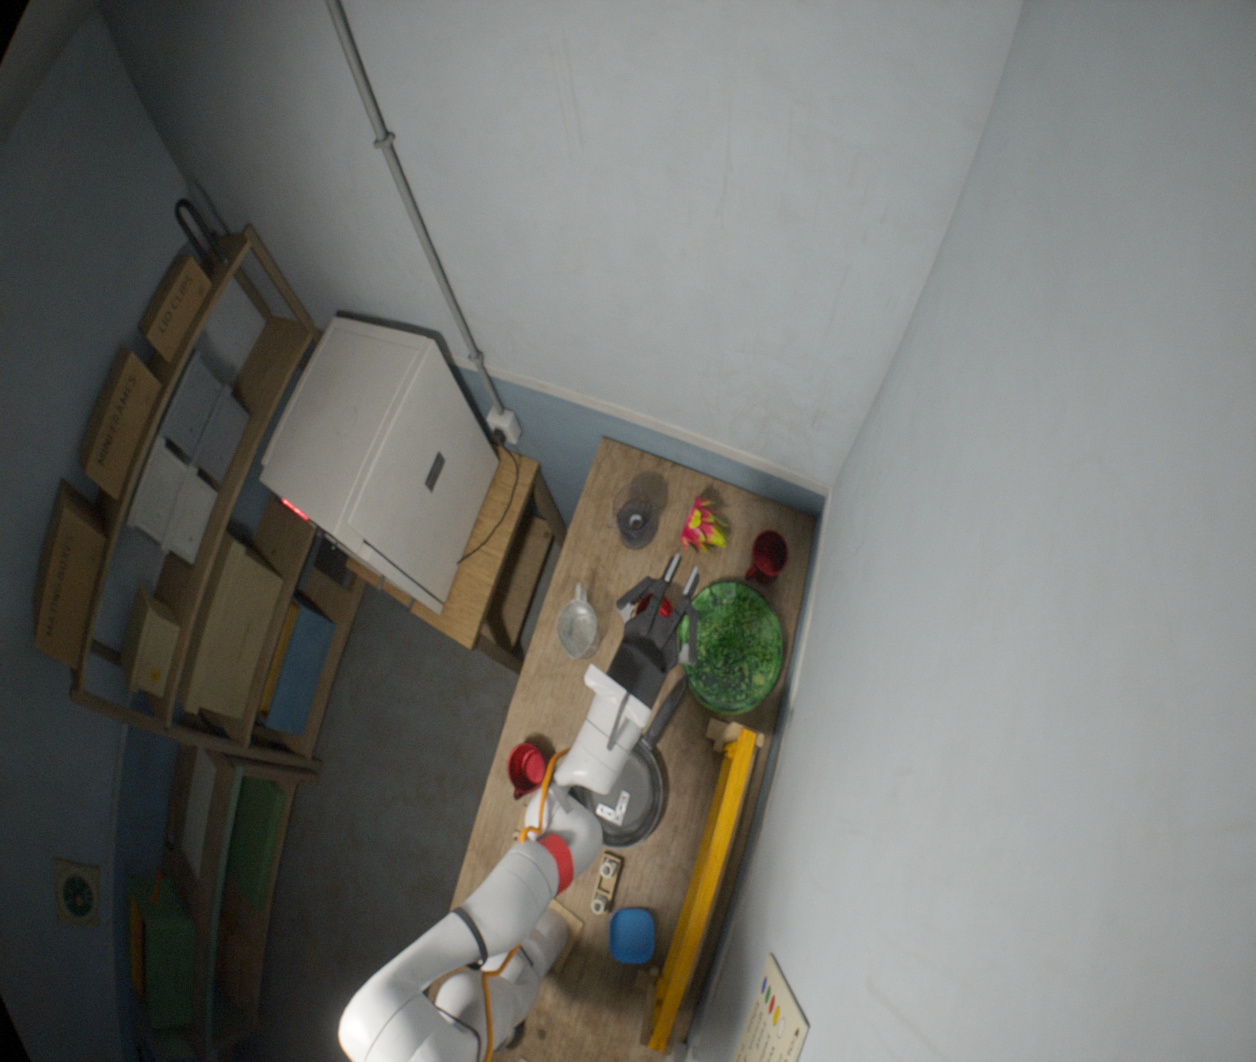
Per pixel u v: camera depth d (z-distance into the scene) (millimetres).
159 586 1068
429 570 1281
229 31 406
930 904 226
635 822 934
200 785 1141
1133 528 131
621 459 1219
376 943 1535
